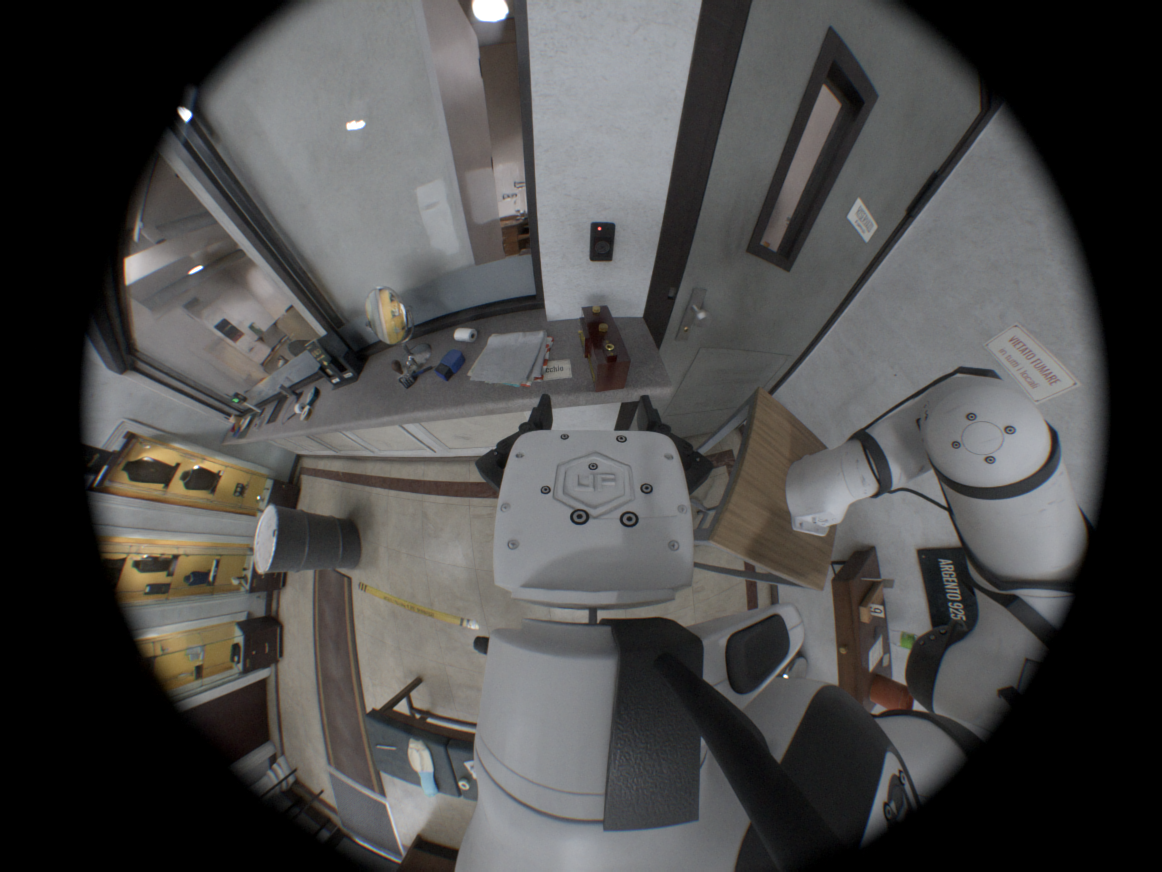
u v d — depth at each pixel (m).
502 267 0.457
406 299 0.422
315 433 0.325
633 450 0.122
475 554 1.003
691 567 0.069
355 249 0.223
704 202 0.253
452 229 0.334
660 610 0.870
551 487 0.101
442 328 0.520
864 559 0.253
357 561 0.685
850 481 0.152
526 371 0.411
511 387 0.423
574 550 0.074
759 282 0.428
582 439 0.129
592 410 0.961
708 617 0.799
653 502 0.094
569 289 0.456
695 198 0.247
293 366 0.321
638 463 0.114
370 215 0.178
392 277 0.367
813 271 0.337
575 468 0.112
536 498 0.095
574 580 0.064
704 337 0.643
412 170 0.146
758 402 0.399
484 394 0.413
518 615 0.817
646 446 0.125
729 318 0.566
